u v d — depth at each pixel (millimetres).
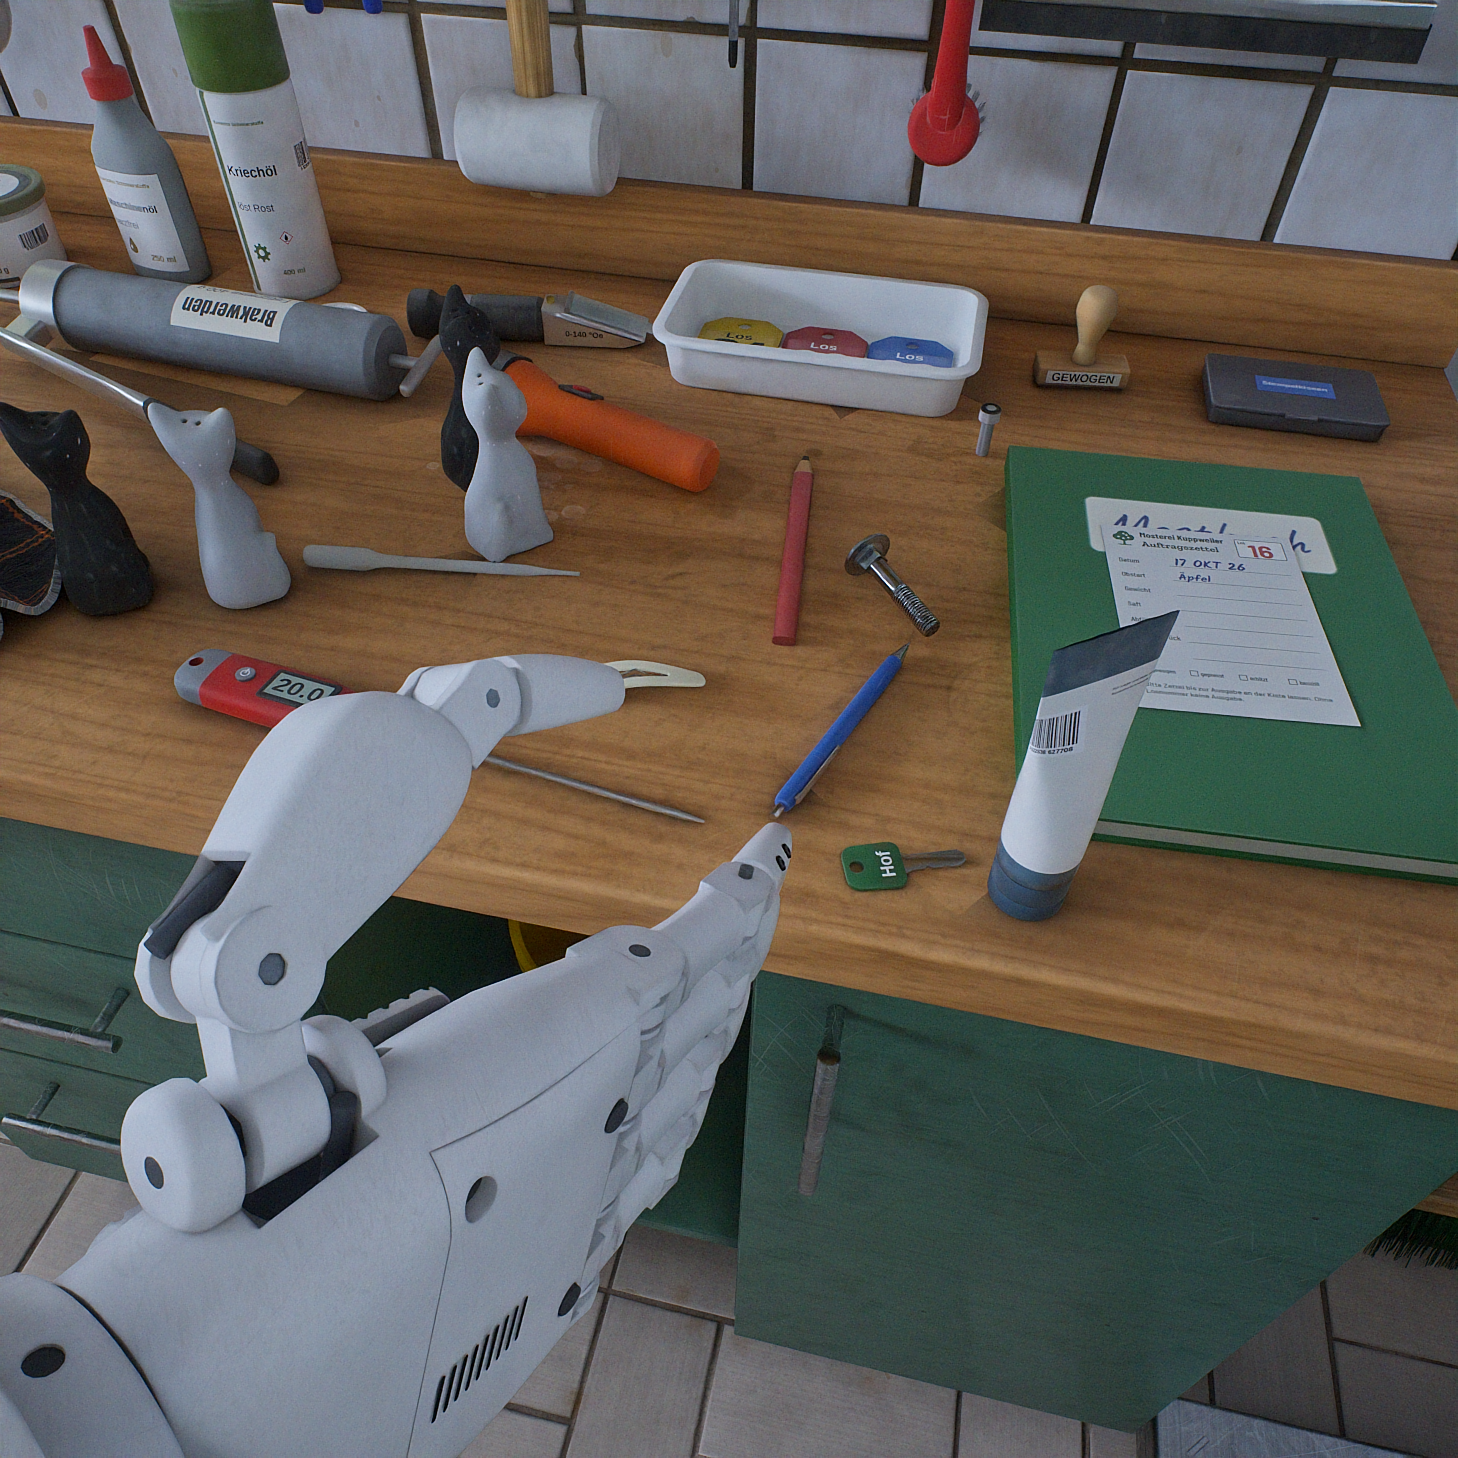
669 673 562
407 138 868
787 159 817
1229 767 511
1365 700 543
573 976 178
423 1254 139
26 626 592
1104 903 478
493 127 760
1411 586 629
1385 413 727
